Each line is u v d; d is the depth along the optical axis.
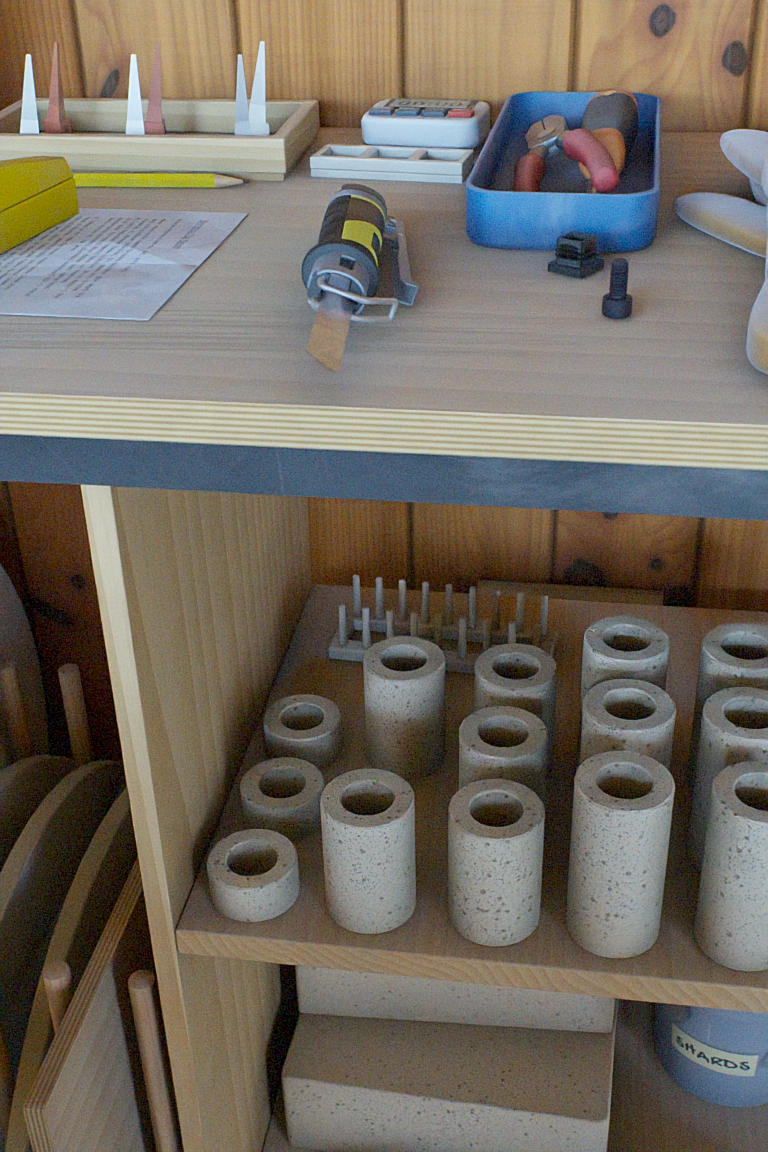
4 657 1.118
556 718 0.896
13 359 0.563
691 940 0.725
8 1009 0.917
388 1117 0.959
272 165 0.794
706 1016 0.974
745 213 0.674
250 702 0.879
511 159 0.821
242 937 0.735
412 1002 0.988
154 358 0.560
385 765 0.843
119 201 0.769
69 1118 0.755
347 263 0.587
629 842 0.673
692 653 0.958
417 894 0.759
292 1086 0.961
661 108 0.814
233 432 0.525
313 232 0.709
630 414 0.502
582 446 0.506
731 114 0.891
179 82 0.935
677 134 0.879
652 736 0.722
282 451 0.546
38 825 0.962
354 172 0.799
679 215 0.706
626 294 0.585
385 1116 0.959
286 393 0.526
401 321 0.592
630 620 0.812
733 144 0.729
